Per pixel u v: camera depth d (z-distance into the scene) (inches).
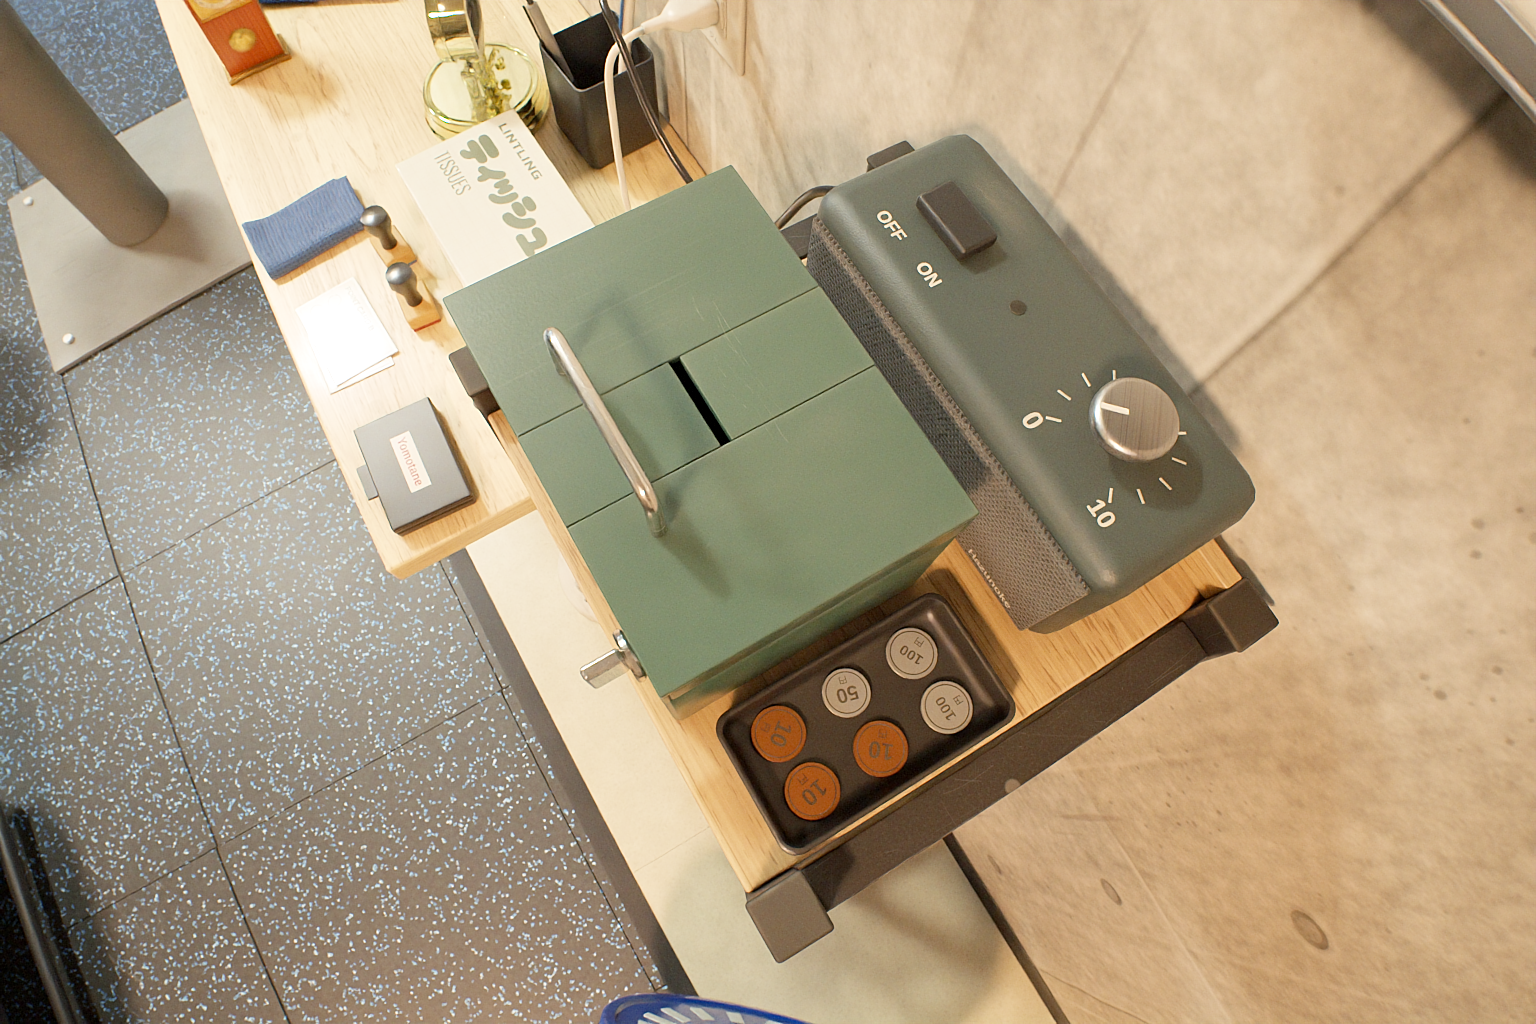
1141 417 11.16
